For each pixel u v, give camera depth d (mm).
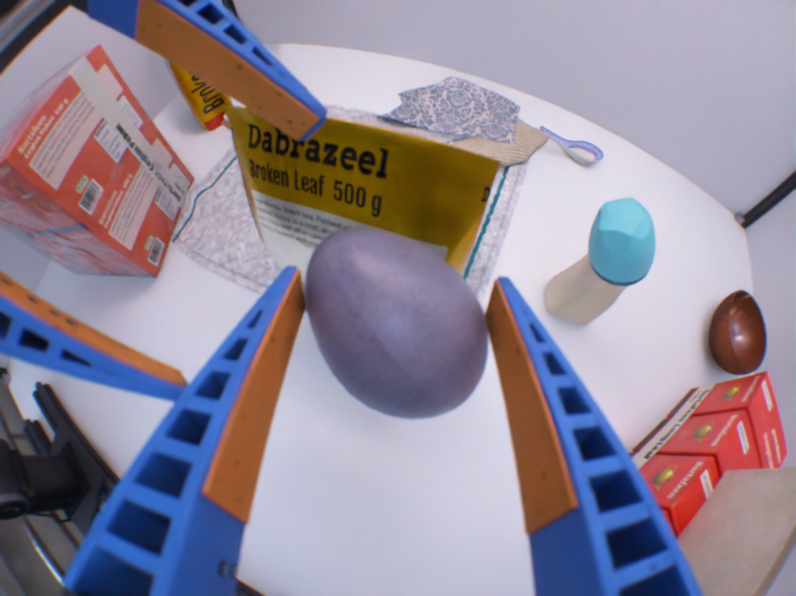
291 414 320
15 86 183
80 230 245
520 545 264
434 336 91
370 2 442
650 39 282
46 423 293
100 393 319
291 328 98
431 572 257
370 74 521
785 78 151
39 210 196
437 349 91
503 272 374
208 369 65
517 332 83
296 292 102
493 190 412
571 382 68
